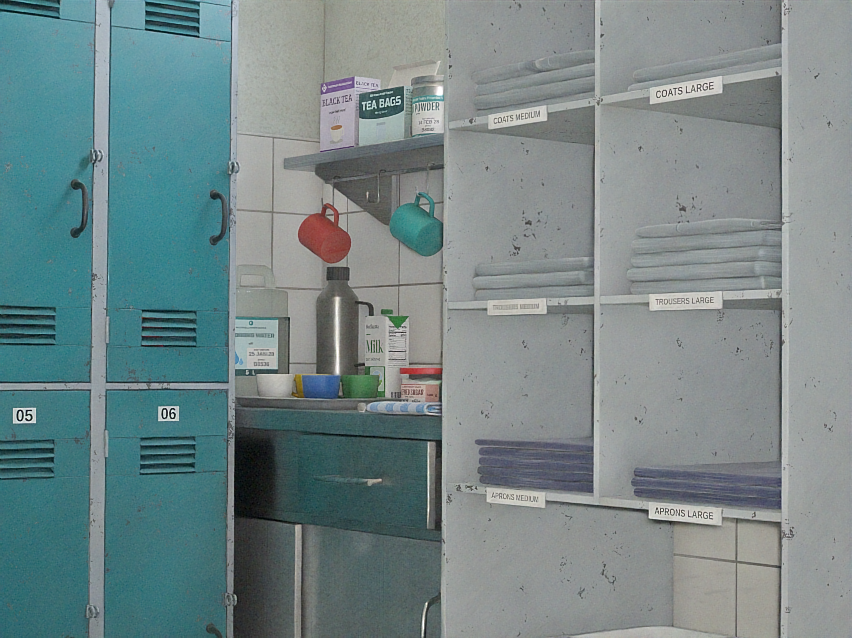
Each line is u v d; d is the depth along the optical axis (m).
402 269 3.909
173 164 3.393
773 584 3.050
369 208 3.895
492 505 2.965
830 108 2.400
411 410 3.002
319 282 4.151
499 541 2.974
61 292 3.242
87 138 3.280
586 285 2.690
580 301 2.659
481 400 2.954
